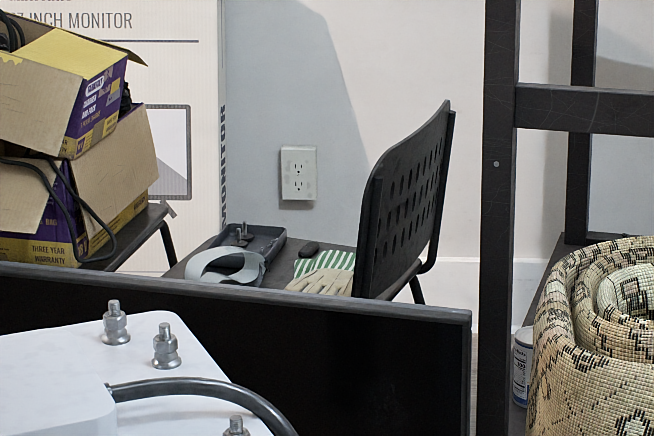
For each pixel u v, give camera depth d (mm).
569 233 3253
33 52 2711
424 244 2712
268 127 3508
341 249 2862
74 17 3310
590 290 1903
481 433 2437
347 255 2770
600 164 3487
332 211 3565
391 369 2269
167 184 3355
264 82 3474
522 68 3425
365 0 3397
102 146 2830
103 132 2812
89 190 2769
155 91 3323
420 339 2240
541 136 3474
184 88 3319
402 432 2298
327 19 3417
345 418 2316
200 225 3366
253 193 3563
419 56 3431
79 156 2746
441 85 3450
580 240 3252
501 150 2277
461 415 2263
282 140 3516
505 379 2398
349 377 2292
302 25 3425
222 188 3391
